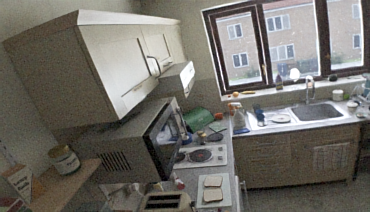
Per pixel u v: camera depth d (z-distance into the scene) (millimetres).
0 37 636
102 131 884
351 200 1761
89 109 711
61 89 691
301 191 2043
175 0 1933
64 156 708
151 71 1079
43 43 622
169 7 1972
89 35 627
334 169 1864
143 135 756
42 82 691
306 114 2109
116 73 761
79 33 591
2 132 607
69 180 637
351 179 1880
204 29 2020
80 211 743
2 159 589
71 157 661
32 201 561
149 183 1481
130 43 918
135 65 927
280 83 2186
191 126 2048
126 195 1193
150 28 1184
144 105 1115
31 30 604
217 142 1804
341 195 1851
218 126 2055
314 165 1839
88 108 710
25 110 703
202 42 2081
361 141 1738
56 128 779
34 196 568
